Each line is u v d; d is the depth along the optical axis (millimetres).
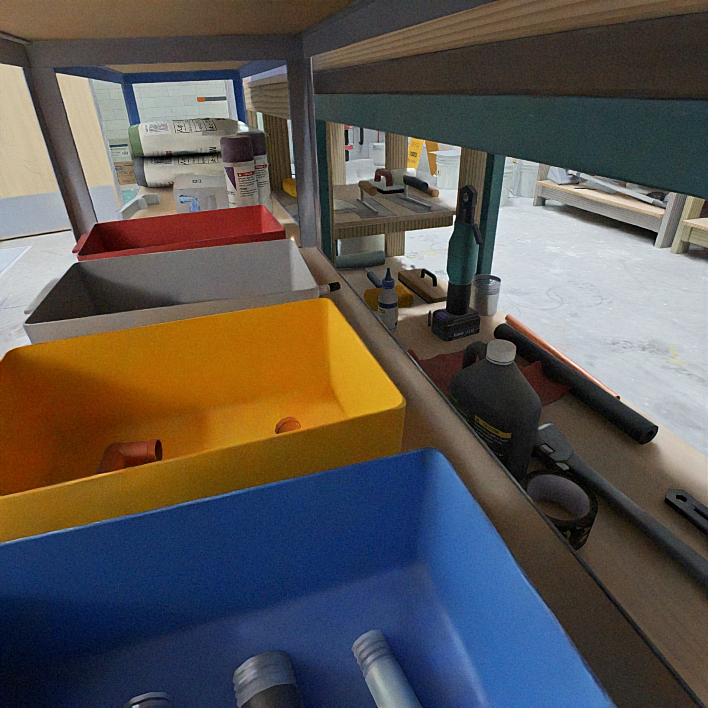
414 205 1511
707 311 1821
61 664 264
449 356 1144
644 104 275
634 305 1887
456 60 412
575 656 169
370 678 244
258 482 299
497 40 356
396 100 611
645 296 1963
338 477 260
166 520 239
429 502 289
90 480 256
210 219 840
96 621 258
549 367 1036
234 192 947
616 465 807
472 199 1054
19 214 3028
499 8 343
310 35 743
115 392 442
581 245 2597
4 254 2767
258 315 454
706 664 520
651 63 238
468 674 257
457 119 478
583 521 636
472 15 376
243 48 771
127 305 641
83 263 601
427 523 297
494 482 390
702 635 549
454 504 256
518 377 698
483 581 234
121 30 637
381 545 299
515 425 680
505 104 400
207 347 452
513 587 206
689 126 251
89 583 244
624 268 2263
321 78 833
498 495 377
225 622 287
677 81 226
